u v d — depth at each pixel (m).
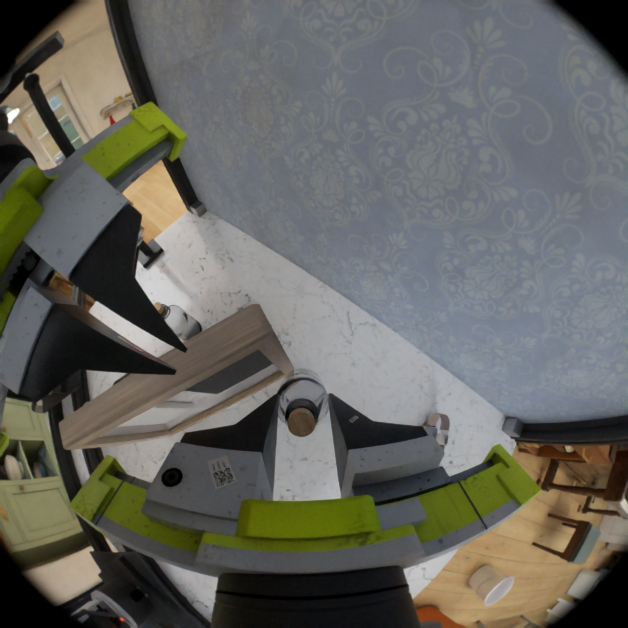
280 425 0.260
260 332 0.124
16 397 0.137
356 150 0.134
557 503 0.568
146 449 0.225
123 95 1.245
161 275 0.353
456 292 0.177
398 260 0.202
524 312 0.130
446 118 0.076
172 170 0.308
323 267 0.311
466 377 0.266
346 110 0.108
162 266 0.363
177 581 0.118
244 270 0.358
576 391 0.113
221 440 0.071
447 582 0.484
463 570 0.513
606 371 0.072
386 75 0.073
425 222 0.148
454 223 0.130
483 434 0.246
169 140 0.069
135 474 0.203
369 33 0.051
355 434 0.078
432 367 0.296
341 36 0.059
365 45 0.060
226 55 0.093
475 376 0.248
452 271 0.164
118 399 0.099
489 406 0.265
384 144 0.117
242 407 0.267
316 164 0.168
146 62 0.108
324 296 0.341
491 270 0.133
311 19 0.052
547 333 0.120
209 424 0.254
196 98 0.155
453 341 0.233
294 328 0.317
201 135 0.214
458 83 0.054
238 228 0.397
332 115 0.117
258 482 0.055
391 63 0.064
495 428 0.248
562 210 0.062
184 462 0.055
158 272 0.356
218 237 0.392
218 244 0.384
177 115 0.196
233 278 0.351
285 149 0.172
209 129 0.197
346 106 0.106
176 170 0.320
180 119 0.202
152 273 0.356
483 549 0.570
